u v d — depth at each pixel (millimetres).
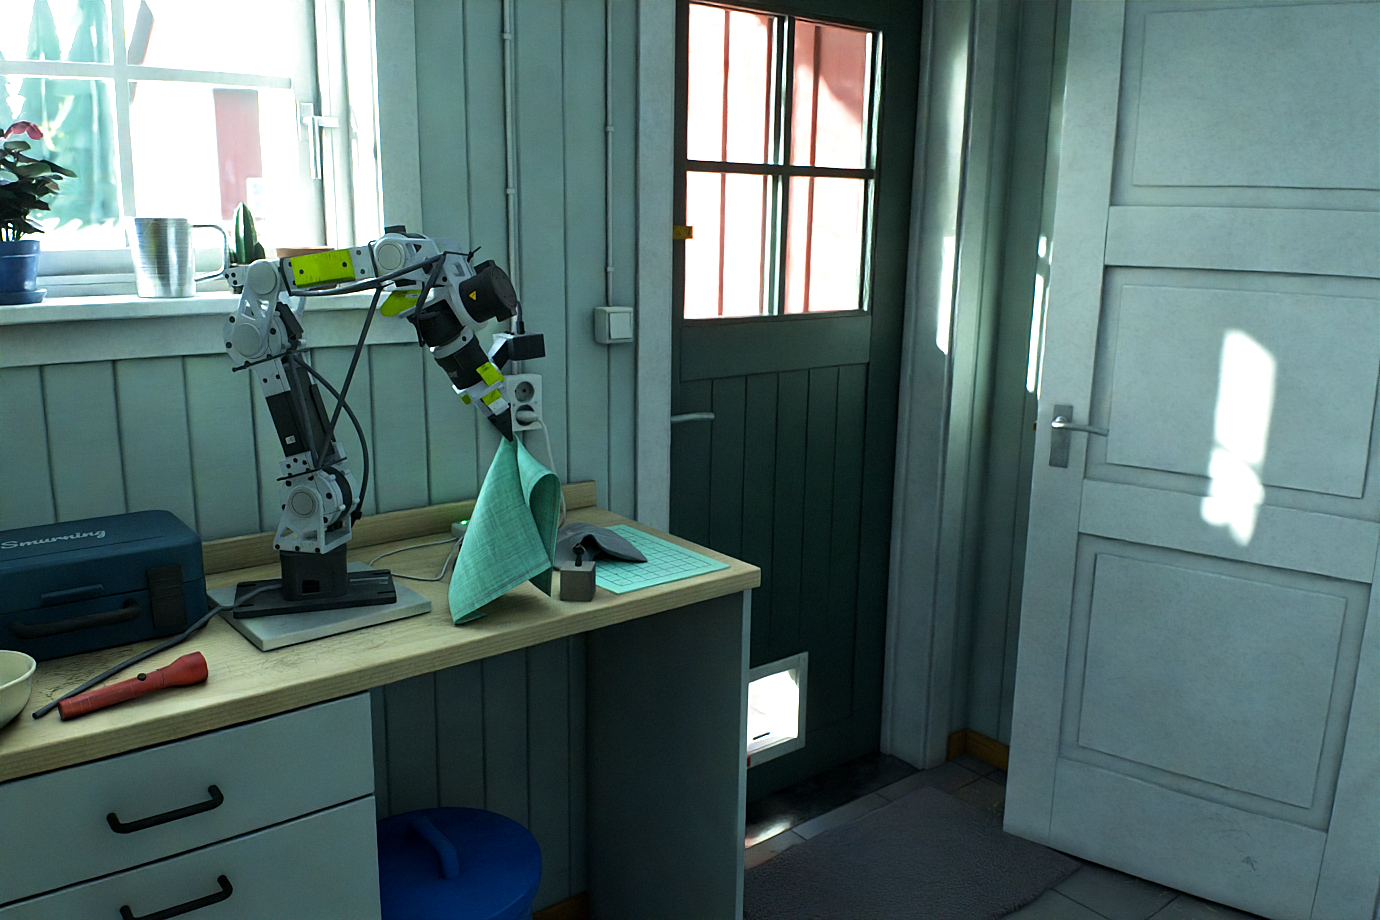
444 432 1882
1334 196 1999
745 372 2470
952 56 2573
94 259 1614
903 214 2699
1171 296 2202
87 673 1299
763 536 2607
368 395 1786
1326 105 1975
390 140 1723
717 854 1883
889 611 2925
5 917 1122
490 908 1630
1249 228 2090
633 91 1997
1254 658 2214
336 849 1353
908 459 2824
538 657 2089
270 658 1353
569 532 1807
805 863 2474
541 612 1517
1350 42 1932
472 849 1758
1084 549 2399
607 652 2090
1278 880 2243
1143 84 2167
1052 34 2569
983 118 2596
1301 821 2208
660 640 1943
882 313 2717
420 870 1699
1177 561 2284
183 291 1574
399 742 1937
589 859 2240
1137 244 2221
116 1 1574
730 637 1781
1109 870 2476
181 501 1636
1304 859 2204
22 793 1115
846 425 2719
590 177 1972
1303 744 2179
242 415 1669
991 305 2763
